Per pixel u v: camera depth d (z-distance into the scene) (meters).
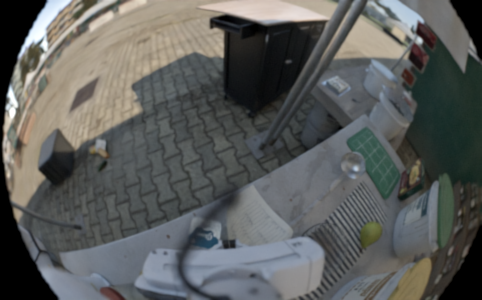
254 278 0.119
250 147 1.422
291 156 1.422
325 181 0.446
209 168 1.299
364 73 1.251
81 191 0.972
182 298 0.088
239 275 0.118
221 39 2.579
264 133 1.513
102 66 2.154
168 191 1.158
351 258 0.314
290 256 0.150
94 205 0.948
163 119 1.518
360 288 0.197
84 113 1.488
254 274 0.123
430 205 0.207
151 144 1.358
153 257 0.138
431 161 1.294
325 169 0.467
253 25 0.886
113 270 0.229
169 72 1.952
